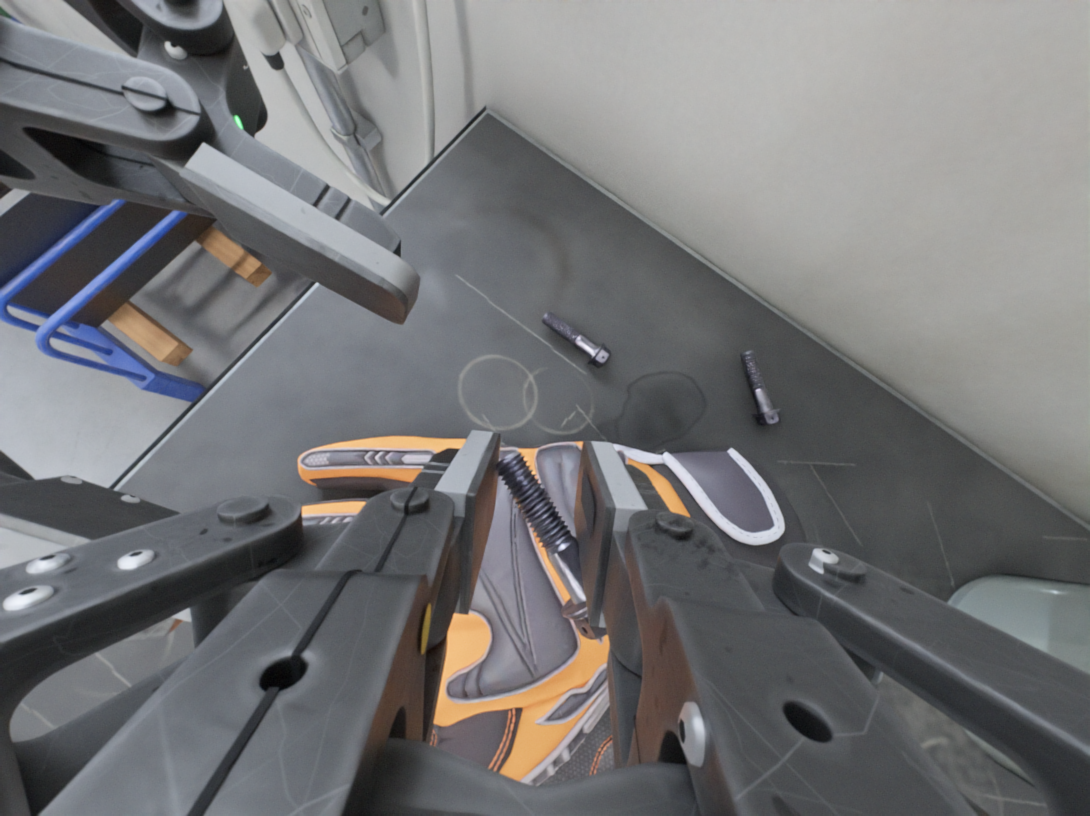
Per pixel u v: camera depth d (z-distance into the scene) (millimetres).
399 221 231
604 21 177
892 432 230
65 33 825
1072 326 162
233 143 67
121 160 74
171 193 76
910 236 172
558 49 200
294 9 228
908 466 227
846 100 148
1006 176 139
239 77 72
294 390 208
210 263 1041
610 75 195
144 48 64
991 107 128
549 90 223
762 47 151
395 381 213
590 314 229
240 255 874
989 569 219
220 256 870
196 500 194
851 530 217
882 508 221
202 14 63
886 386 239
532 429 214
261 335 216
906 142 147
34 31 56
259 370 208
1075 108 118
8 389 942
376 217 75
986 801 195
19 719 171
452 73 257
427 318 221
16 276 635
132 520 65
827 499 219
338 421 206
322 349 213
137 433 946
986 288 170
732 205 211
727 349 232
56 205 620
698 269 241
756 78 160
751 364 219
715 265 252
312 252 69
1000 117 128
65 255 677
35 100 55
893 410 233
